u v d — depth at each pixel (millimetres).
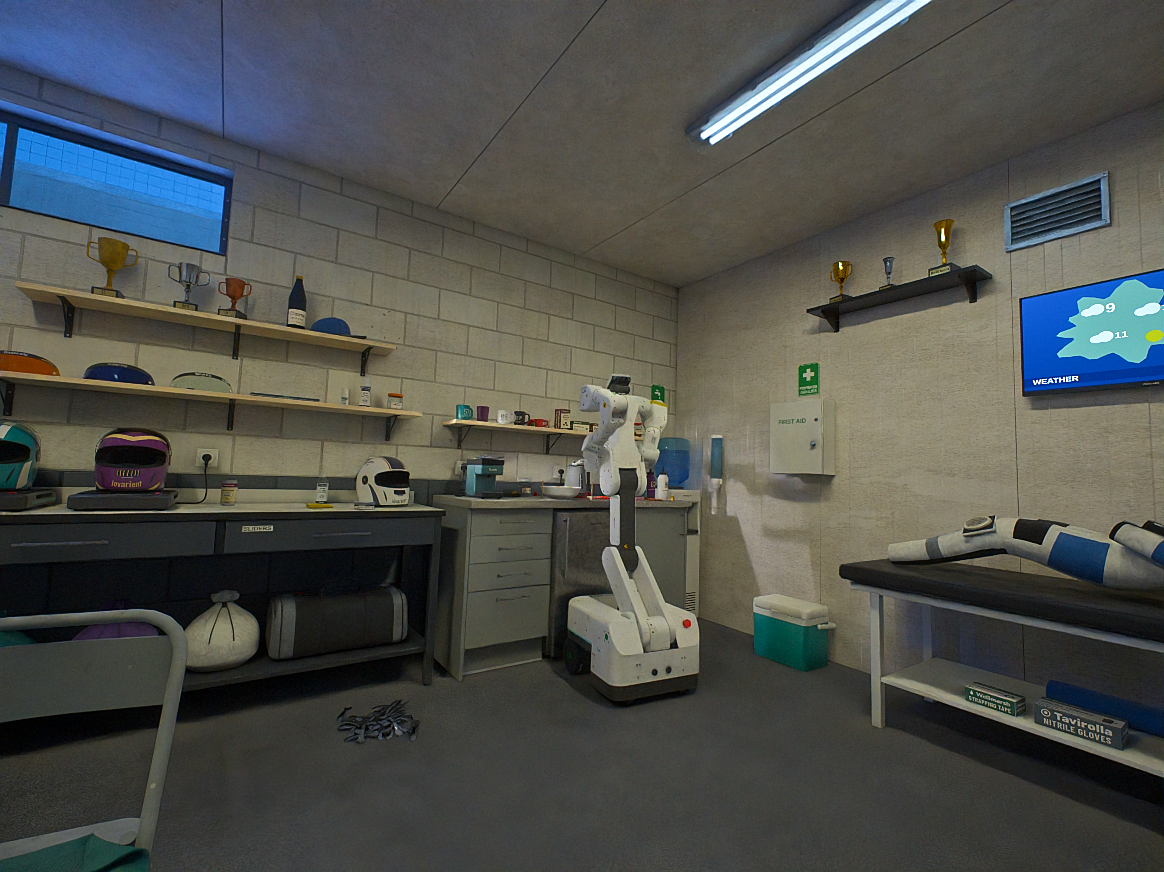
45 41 2058
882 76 2069
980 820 1666
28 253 2206
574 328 3790
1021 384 2455
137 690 925
